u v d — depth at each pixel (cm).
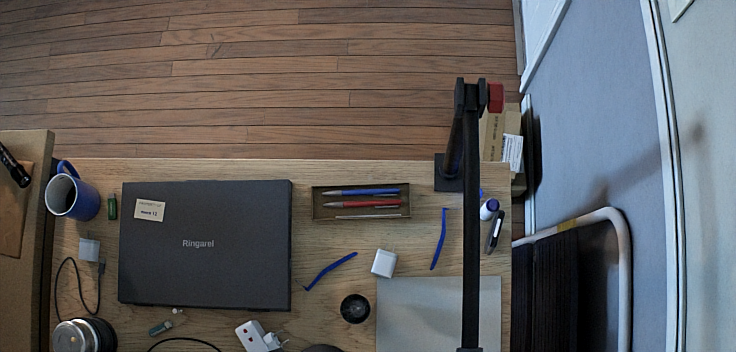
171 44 193.8
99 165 104.9
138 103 189.6
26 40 200.1
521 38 185.7
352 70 187.1
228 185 99.4
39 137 102.9
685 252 66.8
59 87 193.7
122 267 97.3
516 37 186.3
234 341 96.1
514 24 187.4
